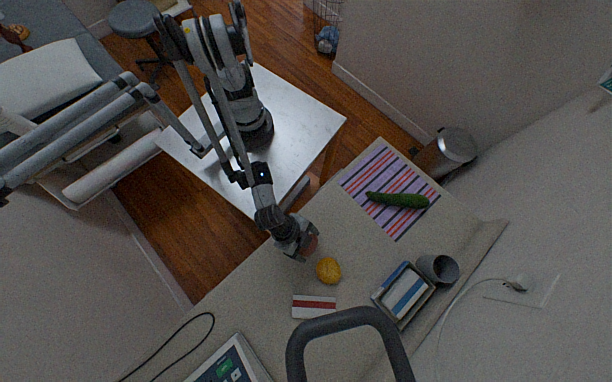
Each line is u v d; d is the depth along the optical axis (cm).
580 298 33.6
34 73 89.4
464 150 131.7
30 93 87.7
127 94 37.2
